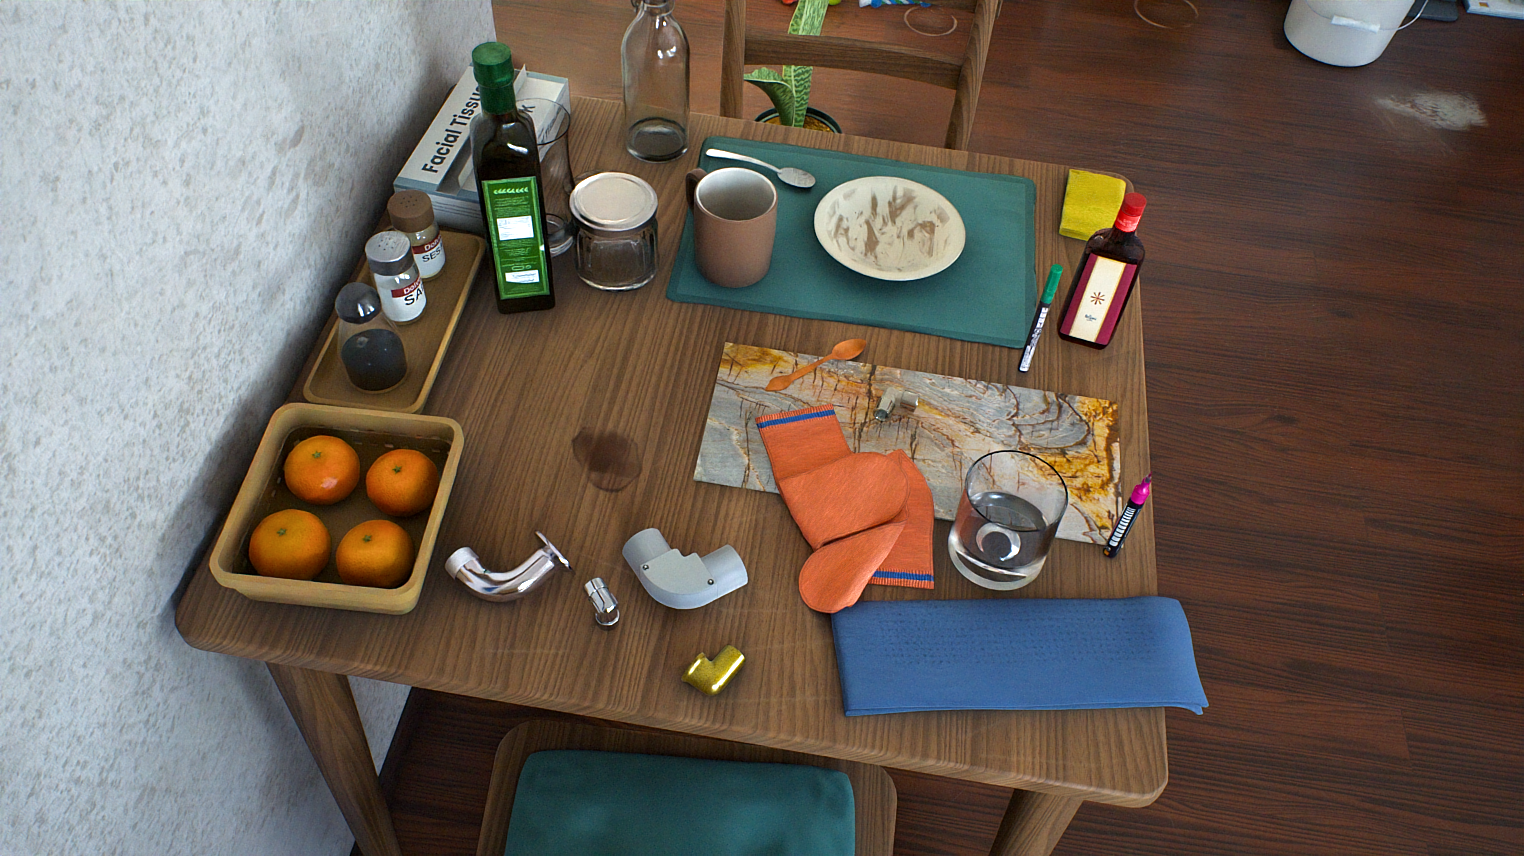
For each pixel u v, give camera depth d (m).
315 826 1.362
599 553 1.016
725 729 0.929
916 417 1.125
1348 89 2.727
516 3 2.743
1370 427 2.103
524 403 1.112
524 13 2.721
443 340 1.127
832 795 1.164
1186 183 2.487
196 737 1.051
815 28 2.146
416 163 1.240
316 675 1.063
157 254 0.880
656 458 1.082
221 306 0.982
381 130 1.247
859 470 1.064
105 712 0.904
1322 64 2.782
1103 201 1.317
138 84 0.826
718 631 0.977
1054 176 1.360
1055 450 1.111
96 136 0.790
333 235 1.172
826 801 1.159
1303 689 1.778
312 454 1.000
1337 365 2.191
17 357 0.746
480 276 1.209
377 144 1.243
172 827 1.033
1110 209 1.311
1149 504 1.083
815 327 1.193
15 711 0.797
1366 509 1.991
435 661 0.946
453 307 1.172
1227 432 2.077
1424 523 1.981
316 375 1.095
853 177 1.336
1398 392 2.159
